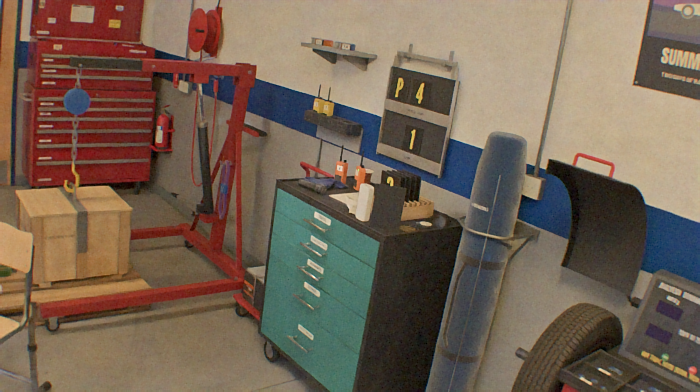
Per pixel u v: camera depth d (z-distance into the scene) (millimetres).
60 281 3373
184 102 5156
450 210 2915
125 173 5375
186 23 5083
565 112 2402
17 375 2502
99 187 3751
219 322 3548
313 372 2834
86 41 5251
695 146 1986
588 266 2239
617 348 1983
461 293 2553
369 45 3302
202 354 3177
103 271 3482
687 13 1967
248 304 3517
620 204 2045
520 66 2559
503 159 2393
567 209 2418
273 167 4101
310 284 2814
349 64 3440
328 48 3257
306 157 3803
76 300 3162
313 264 2787
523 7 2523
